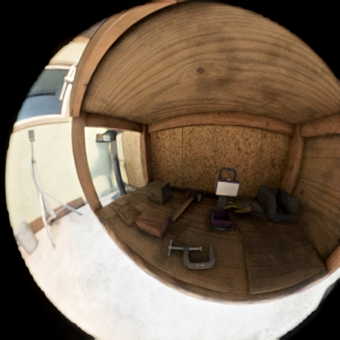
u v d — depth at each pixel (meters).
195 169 0.746
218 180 0.303
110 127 0.373
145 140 0.695
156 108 0.400
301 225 0.197
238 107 0.332
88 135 0.523
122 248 0.192
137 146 0.930
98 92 0.121
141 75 0.135
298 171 0.287
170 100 0.331
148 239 0.255
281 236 0.180
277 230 0.215
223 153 0.610
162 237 0.273
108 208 0.383
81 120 0.174
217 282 0.119
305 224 0.169
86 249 0.204
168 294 0.154
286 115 0.203
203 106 0.391
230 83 0.175
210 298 0.080
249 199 0.531
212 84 0.203
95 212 0.318
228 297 0.073
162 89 0.237
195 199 0.534
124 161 1.142
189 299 0.138
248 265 0.137
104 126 0.331
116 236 0.230
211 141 0.613
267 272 0.091
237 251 0.201
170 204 0.497
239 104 0.301
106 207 0.387
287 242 0.143
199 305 0.110
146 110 0.404
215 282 0.120
